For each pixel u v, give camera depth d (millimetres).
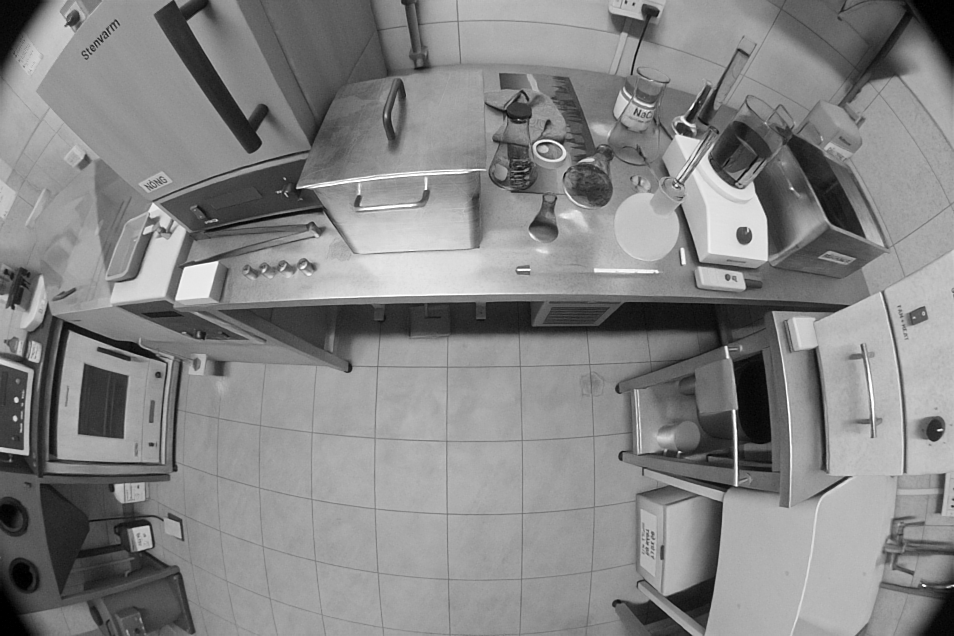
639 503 1075
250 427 1222
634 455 1030
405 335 1340
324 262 462
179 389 1271
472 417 1237
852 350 288
